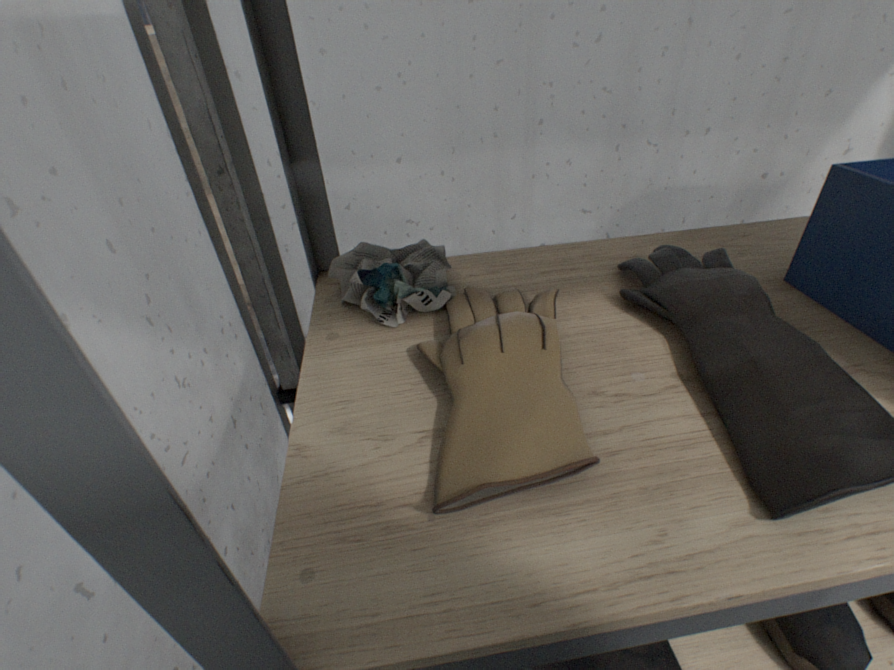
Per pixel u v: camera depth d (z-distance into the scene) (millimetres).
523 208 657
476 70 546
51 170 304
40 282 282
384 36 513
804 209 732
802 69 601
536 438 322
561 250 599
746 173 677
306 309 701
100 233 347
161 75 480
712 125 628
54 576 261
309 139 498
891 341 402
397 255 562
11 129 274
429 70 539
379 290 481
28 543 247
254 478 593
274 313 654
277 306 669
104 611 299
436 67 538
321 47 511
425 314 494
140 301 391
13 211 269
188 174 518
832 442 304
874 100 642
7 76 275
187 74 475
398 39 517
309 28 499
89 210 338
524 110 581
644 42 556
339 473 332
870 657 576
